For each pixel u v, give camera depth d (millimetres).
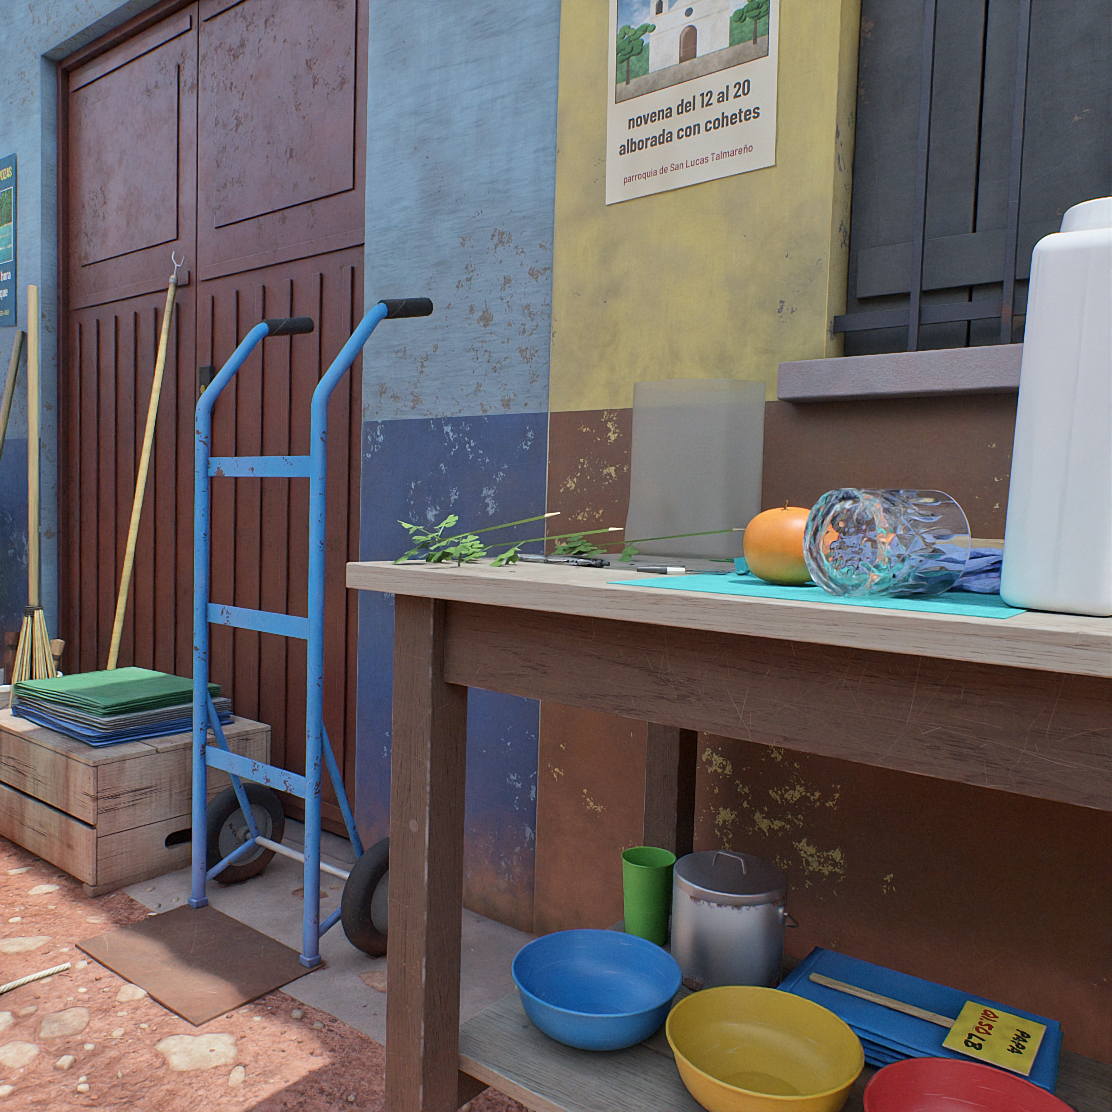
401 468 1843
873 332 1330
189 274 2420
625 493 1515
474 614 885
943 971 1226
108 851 1786
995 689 602
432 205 1764
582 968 1099
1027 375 625
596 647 798
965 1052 925
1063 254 609
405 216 1810
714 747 1425
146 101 2517
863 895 1290
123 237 2613
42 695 2004
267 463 1572
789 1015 972
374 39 1856
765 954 1093
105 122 2657
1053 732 582
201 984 1454
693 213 1421
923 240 1239
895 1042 959
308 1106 1177
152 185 2510
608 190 1513
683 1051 933
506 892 1699
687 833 1342
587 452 1560
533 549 1638
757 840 1386
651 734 1334
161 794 1867
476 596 817
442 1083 950
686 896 1113
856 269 1343
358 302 2014
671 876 1216
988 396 1172
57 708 1960
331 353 2075
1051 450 616
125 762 1803
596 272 1539
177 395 2472
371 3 1859
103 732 1865
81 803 1781
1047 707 584
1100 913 1112
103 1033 1323
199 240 2387
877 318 1286
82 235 2760
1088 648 526
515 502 1660
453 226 1733
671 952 1153
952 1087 862
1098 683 566
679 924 1126
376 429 1886
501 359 1671
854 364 1231
